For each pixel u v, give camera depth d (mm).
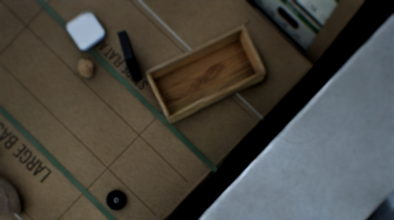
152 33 832
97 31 820
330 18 749
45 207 839
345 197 320
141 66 832
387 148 319
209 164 824
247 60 813
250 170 323
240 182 323
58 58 839
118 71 834
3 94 843
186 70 818
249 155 1616
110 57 835
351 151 320
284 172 322
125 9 834
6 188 791
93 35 820
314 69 1189
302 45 899
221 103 826
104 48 835
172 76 819
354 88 320
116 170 833
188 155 828
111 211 834
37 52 841
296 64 820
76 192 837
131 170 832
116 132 834
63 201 838
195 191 965
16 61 843
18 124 840
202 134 827
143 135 832
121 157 833
